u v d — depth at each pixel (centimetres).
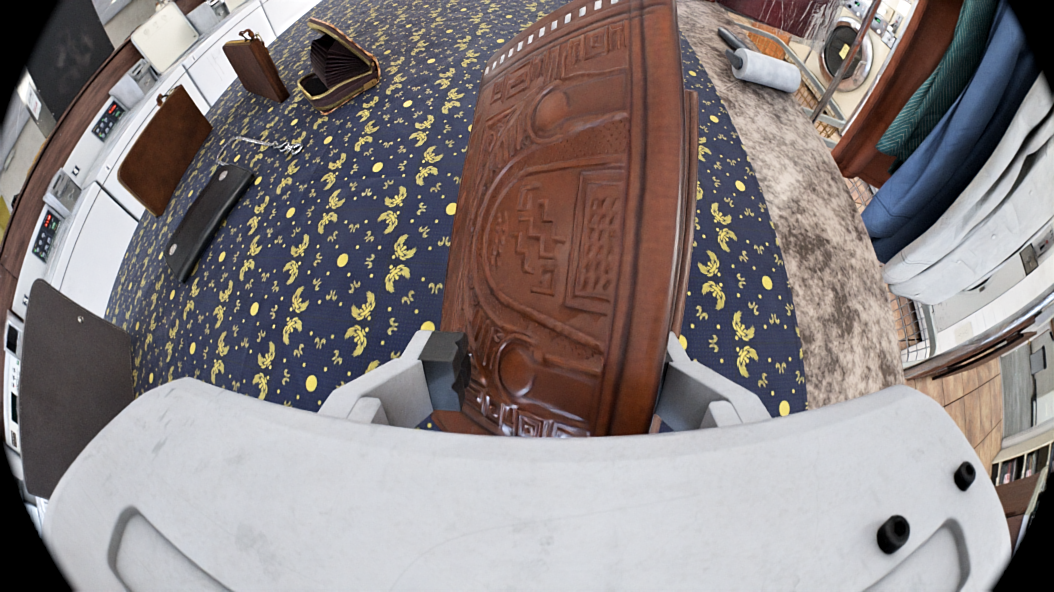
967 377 86.2
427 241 26.3
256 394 20.9
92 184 44.6
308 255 26.1
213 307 24.1
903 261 25.9
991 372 79.6
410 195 28.4
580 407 7.8
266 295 24.6
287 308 24.0
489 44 40.2
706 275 24.5
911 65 19.4
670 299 6.8
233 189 28.5
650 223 7.0
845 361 20.9
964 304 70.4
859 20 108.5
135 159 23.1
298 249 26.5
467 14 46.2
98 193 48.9
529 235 9.1
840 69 47.5
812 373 20.8
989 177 9.1
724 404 6.3
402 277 25.0
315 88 35.4
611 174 7.6
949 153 15.8
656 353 6.9
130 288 25.5
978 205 12.8
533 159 9.4
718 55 40.7
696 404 7.3
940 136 16.3
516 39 10.9
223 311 24.0
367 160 30.7
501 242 10.0
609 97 7.6
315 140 33.0
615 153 7.5
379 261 25.6
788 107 35.6
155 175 28.0
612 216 7.5
